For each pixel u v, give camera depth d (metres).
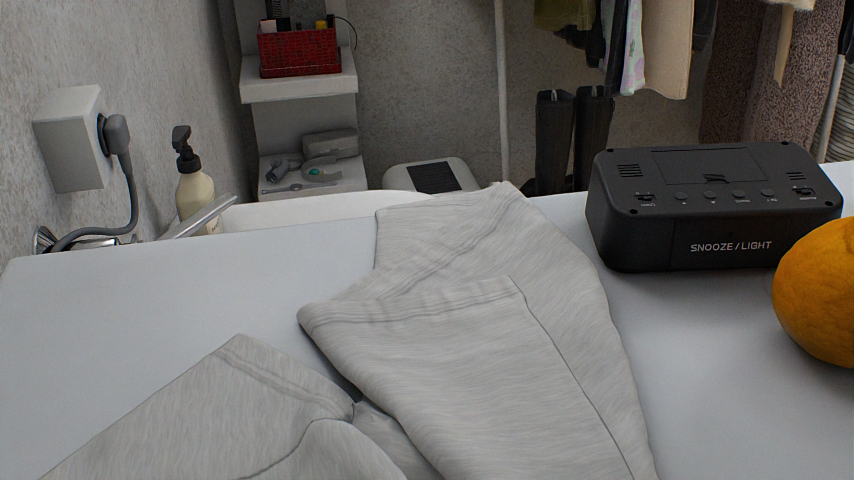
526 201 0.504
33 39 0.731
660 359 0.401
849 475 0.338
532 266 0.453
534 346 0.382
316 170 2.269
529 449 0.330
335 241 0.501
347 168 2.307
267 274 0.474
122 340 0.429
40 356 0.421
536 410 0.348
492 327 0.410
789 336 0.394
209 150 1.744
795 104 2.098
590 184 0.490
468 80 2.464
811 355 0.399
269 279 0.470
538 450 0.330
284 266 0.480
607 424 0.339
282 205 1.229
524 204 0.500
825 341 0.370
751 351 0.403
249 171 2.515
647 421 0.367
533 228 0.478
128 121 1.050
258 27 2.058
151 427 0.373
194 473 0.348
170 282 0.471
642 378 0.390
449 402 0.354
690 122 2.670
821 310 0.366
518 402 0.353
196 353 0.418
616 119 2.620
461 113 2.521
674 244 0.443
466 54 2.417
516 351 0.381
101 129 0.739
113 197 0.934
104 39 0.979
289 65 2.061
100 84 0.937
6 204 0.626
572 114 2.049
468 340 0.404
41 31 0.755
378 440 0.337
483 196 0.523
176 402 0.386
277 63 2.055
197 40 1.763
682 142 2.708
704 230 0.440
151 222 1.112
